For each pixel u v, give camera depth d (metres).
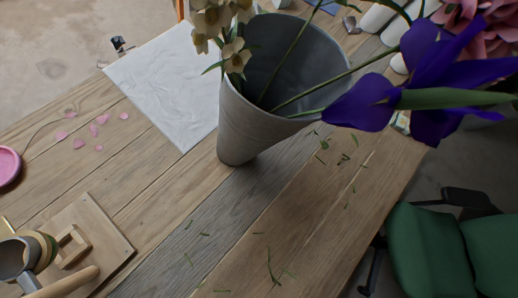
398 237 1.009
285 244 0.497
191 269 0.461
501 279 0.890
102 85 0.597
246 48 0.184
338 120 0.126
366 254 1.387
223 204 0.515
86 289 0.415
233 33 0.197
